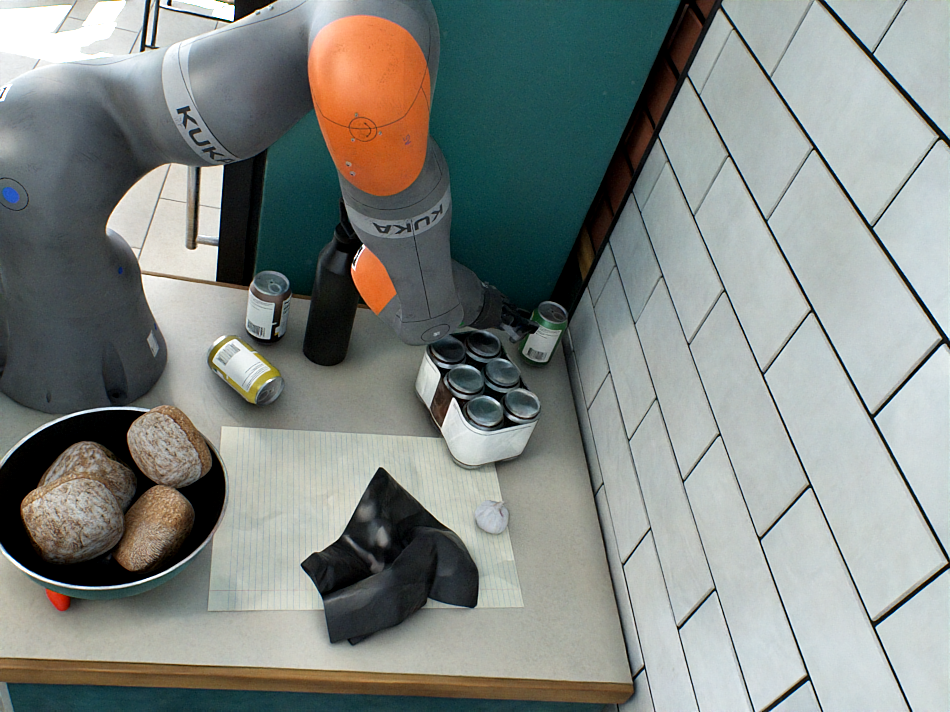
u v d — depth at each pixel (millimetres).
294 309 1440
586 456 1397
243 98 870
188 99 868
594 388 1402
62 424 1029
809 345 857
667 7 1205
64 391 1145
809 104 916
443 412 1285
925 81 750
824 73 897
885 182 781
